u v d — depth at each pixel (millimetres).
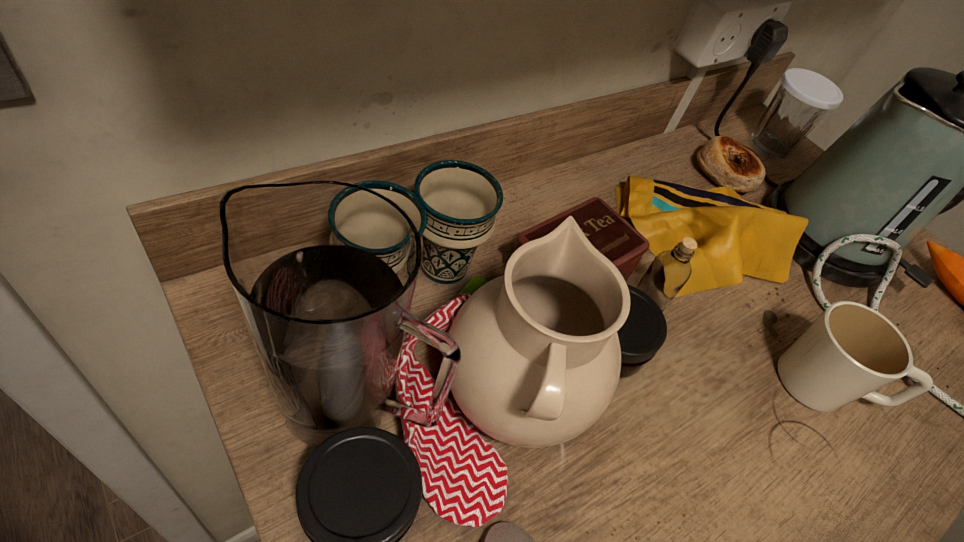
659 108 764
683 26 673
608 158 758
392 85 493
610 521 450
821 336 520
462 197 545
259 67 412
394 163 551
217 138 436
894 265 670
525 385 378
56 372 505
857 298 685
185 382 645
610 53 633
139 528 1131
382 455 393
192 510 910
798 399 562
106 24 338
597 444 490
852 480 522
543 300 496
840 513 498
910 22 990
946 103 562
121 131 391
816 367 528
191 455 777
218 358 466
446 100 543
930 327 679
